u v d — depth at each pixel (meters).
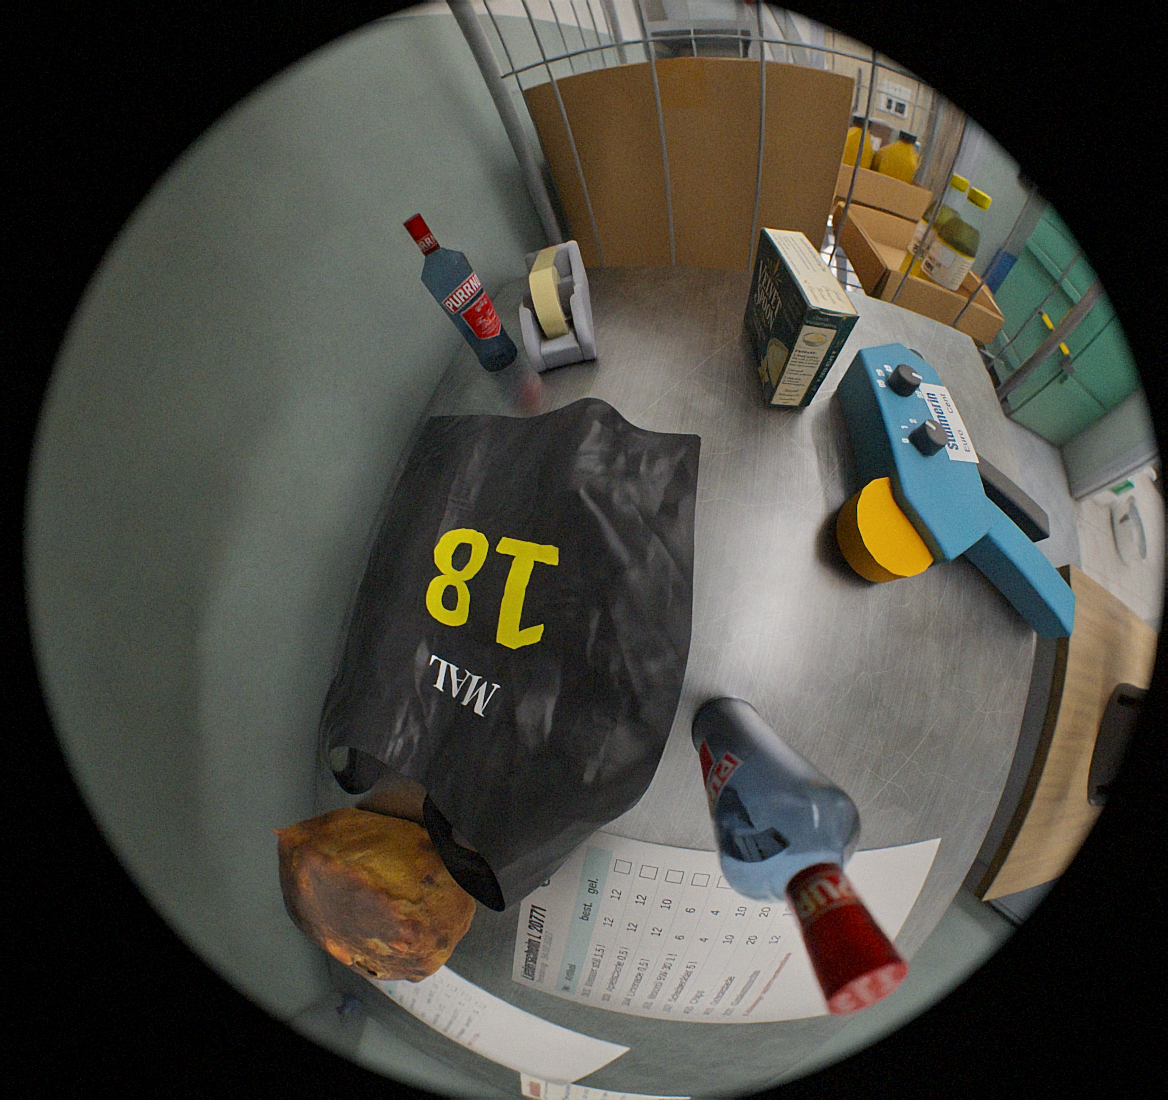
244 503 0.146
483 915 0.141
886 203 0.262
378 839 0.137
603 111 0.154
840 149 0.116
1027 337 0.499
